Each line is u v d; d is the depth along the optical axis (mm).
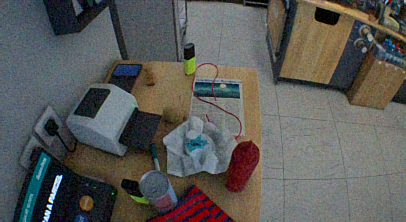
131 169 540
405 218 964
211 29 2751
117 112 530
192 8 3235
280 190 1376
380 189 1241
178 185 514
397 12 1168
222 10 3179
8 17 266
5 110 312
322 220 1184
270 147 1609
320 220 1186
